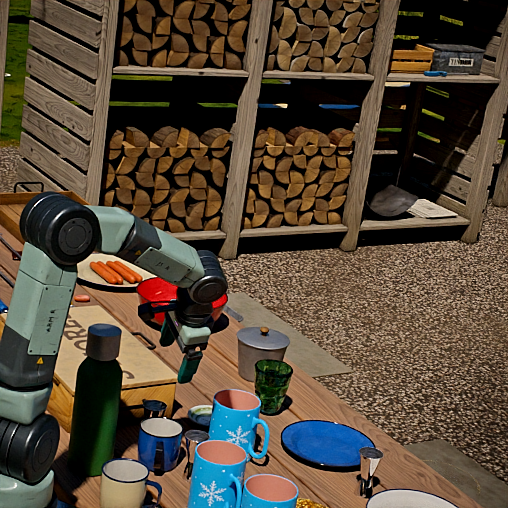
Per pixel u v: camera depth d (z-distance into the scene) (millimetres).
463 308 5751
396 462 2548
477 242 6815
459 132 6860
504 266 6465
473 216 6713
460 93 6836
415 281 6024
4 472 1977
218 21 5507
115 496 2170
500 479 4173
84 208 1907
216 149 5738
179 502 2274
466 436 4451
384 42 5971
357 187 6201
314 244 6357
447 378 4932
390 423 4461
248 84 5640
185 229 5864
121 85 6106
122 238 1983
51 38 5553
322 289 5720
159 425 2419
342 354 5011
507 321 5668
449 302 5802
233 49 5597
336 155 6158
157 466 2326
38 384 1955
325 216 6235
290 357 4888
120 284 3290
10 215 3691
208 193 5813
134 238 1997
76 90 5361
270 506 2085
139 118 5794
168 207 5705
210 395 2725
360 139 6145
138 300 3206
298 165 6031
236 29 5572
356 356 5012
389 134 7140
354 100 6212
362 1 5898
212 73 5521
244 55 5702
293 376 2885
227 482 2196
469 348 5278
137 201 5611
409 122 7110
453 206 6935
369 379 4810
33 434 1956
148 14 5309
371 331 5301
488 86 6565
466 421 4572
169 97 6275
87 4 5216
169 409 2577
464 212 6758
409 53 6206
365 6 5907
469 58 6438
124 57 5323
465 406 4699
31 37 5745
